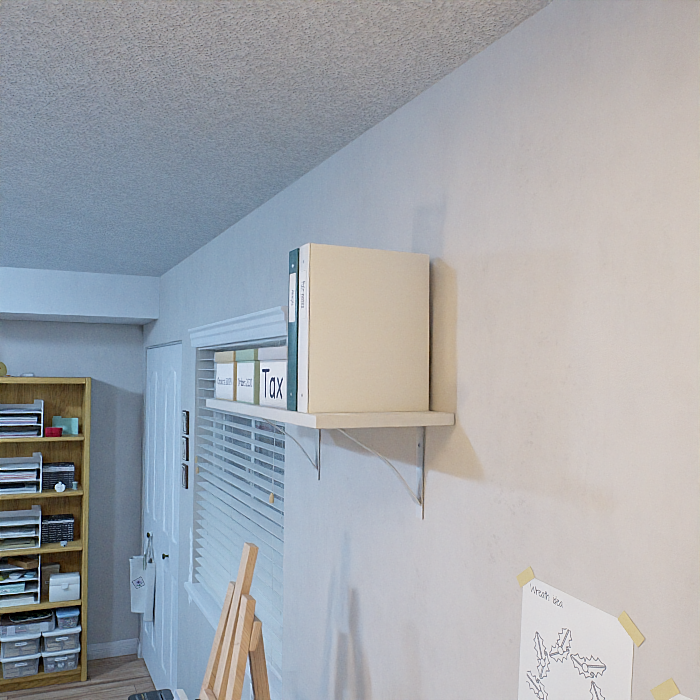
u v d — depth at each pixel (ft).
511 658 3.543
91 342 14.743
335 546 5.582
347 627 5.341
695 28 2.630
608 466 2.987
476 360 3.890
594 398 3.071
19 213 8.076
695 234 2.617
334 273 4.001
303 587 6.196
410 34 3.728
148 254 10.862
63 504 14.347
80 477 14.477
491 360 3.764
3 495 13.049
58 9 3.486
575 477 3.166
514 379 3.582
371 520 5.015
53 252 10.741
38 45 3.877
